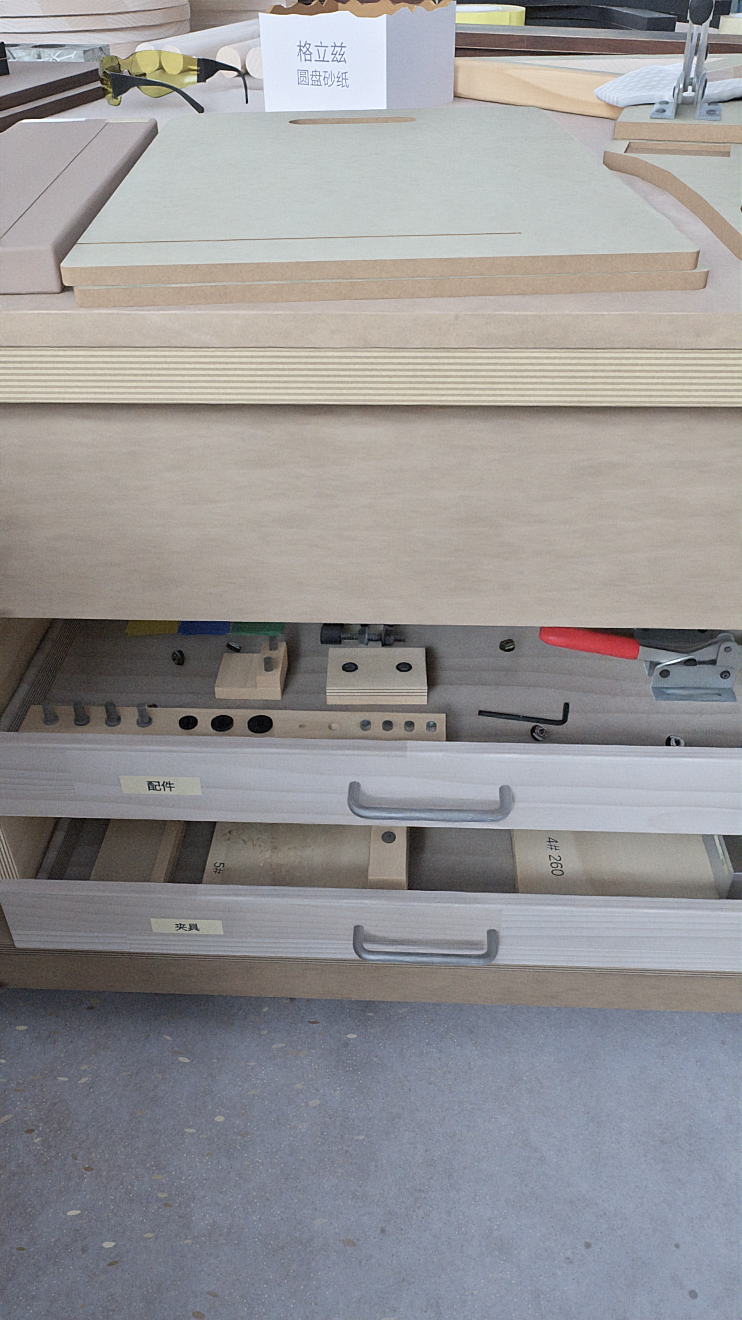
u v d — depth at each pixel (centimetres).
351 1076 94.8
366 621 67.0
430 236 52.7
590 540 62.5
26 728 79.6
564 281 50.1
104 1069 95.7
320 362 50.3
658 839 91.7
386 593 65.6
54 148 71.0
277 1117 91.6
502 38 114.0
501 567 64.0
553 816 75.4
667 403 50.7
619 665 88.8
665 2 144.0
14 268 50.5
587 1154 88.5
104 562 65.2
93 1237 83.5
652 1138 89.6
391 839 88.7
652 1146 89.0
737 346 48.7
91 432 59.9
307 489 61.4
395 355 49.9
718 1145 89.0
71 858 93.2
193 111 99.6
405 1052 96.7
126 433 59.8
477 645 91.6
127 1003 101.5
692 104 83.0
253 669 87.1
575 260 49.7
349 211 57.4
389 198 59.9
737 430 57.8
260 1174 87.5
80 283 49.4
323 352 50.0
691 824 75.2
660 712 83.5
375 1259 81.8
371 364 50.3
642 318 48.1
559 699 85.1
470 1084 93.9
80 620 94.6
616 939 83.4
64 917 85.3
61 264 49.4
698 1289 79.7
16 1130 91.0
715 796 73.4
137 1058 96.6
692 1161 87.9
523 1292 79.7
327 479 60.9
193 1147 89.5
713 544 62.3
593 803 74.4
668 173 67.9
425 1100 92.7
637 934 82.9
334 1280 80.6
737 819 74.7
